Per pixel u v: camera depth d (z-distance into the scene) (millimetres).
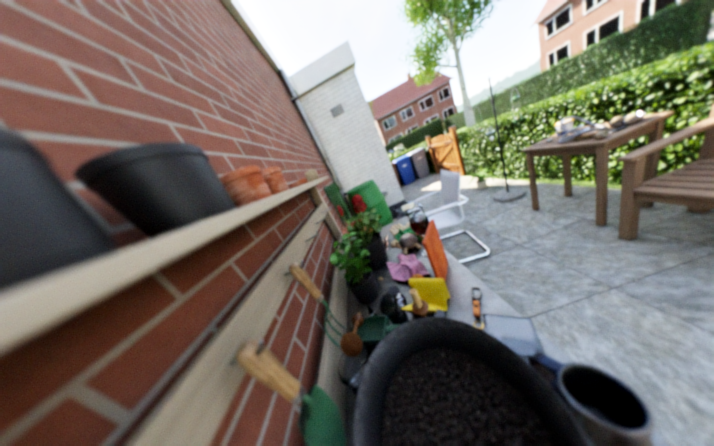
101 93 279
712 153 1037
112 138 266
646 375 733
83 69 270
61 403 150
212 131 494
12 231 92
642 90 1335
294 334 449
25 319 73
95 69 286
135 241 240
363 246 857
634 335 840
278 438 303
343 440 321
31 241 96
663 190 984
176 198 196
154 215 190
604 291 1037
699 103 1172
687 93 1189
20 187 99
